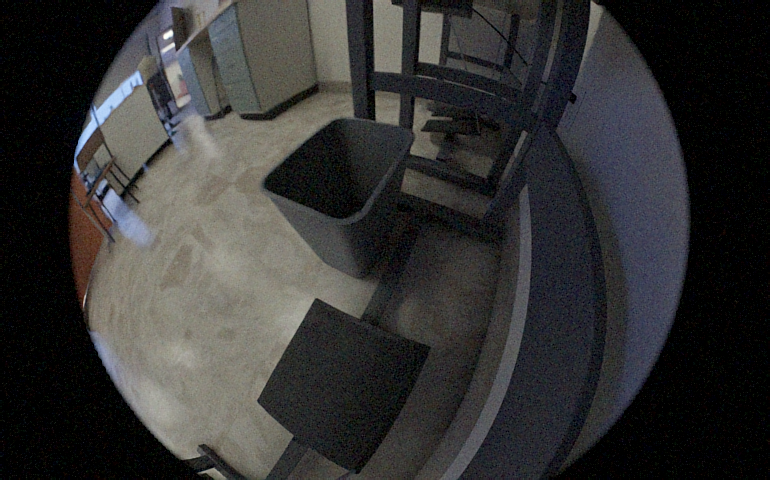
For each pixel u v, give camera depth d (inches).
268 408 9.34
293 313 17.55
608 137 5.66
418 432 10.57
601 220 6.35
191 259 20.36
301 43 37.29
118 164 24.57
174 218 24.96
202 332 14.83
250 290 18.66
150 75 32.24
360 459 6.31
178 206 26.75
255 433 8.94
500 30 22.56
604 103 5.38
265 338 15.75
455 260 20.83
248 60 27.77
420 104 45.18
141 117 28.41
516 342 10.85
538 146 9.95
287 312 17.57
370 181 20.53
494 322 15.45
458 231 23.00
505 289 16.37
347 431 8.06
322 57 44.07
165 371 9.72
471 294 18.48
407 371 10.57
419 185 27.48
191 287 17.94
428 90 12.52
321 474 6.90
